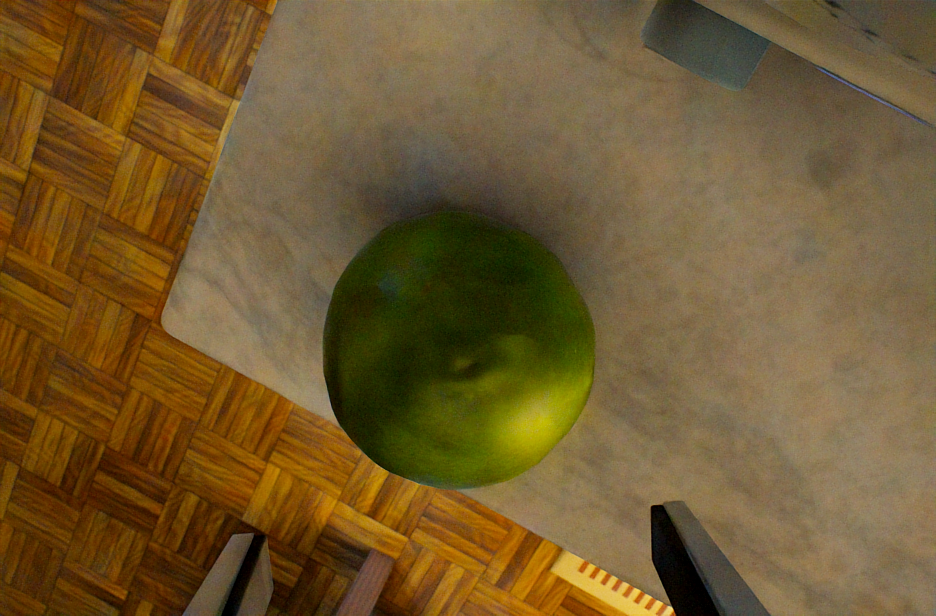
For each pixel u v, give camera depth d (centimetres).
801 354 25.8
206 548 144.6
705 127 24.3
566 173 25.5
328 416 29.7
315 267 28.0
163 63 119.8
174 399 136.6
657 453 27.7
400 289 20.5
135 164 125.5
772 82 23.6
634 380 27.0
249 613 12.4
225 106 119.9
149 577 149.0
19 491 148.8
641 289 26.1
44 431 143.7
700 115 24.2
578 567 130.8
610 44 24.1
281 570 142.9
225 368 133.0
